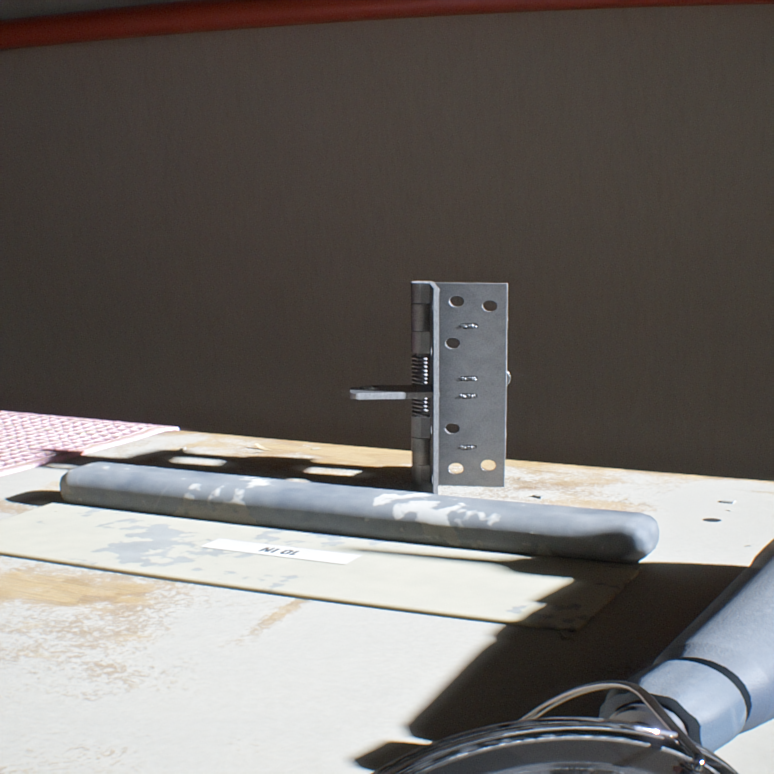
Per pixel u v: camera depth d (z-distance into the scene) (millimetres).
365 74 972
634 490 627
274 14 949
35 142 1124
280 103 1011
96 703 367
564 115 921
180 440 756
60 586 479
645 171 912
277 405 1122
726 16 846
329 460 701
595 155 923
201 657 406
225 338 1118
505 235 976
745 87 860
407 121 973
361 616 446
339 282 1050
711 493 619
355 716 359
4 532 545
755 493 617
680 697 290
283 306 1081
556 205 950
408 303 1032
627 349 970
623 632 427
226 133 1041
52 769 322
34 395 1236
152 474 586
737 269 912
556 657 405
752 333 925
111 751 334
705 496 613
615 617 442
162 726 351
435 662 402
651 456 995
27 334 1211
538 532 507
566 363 995
